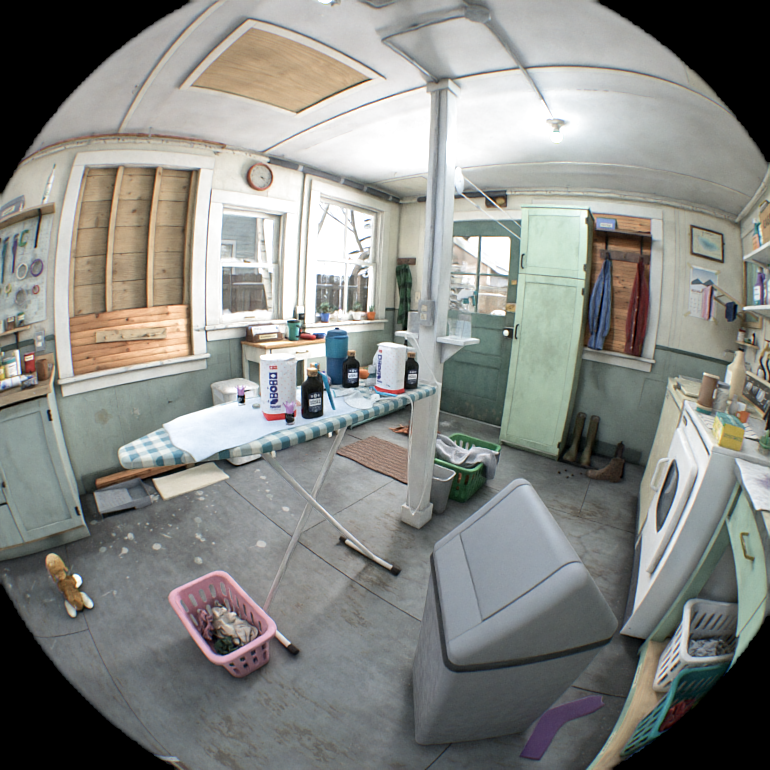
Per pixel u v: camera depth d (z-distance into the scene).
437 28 0.805
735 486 0.667
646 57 0.503
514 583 0.526
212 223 2.060
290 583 1.365
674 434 1.356
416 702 0.773
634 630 0.942
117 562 1.205
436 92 1.254
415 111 1.603
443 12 0.685
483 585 0.578
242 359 2.540
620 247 2.373
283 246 2.613
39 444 1.010
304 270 2.843
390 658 1.027
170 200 1.816
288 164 2.313
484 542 0.673
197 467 2.221
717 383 1.014
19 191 0.711
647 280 2.290
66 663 0.422
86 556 1.147
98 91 0.608
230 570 1.377
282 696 0.807
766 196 0.774
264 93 1.304
